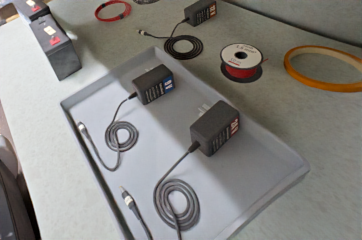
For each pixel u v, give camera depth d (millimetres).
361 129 399
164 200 372
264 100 454
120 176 412
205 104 447
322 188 356
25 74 680
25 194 637
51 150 485
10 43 821
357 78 454
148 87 483
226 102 438
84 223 380
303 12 563
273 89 466
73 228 379
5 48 805
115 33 716
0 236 406
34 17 738
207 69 538
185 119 459
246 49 506
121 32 713
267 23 596
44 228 390
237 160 388
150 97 495
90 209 391
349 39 525
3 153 593
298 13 572
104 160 439
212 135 382
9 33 873
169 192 375
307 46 506
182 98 494
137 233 353
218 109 411
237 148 401
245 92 475
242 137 411
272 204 349
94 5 871
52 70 663
